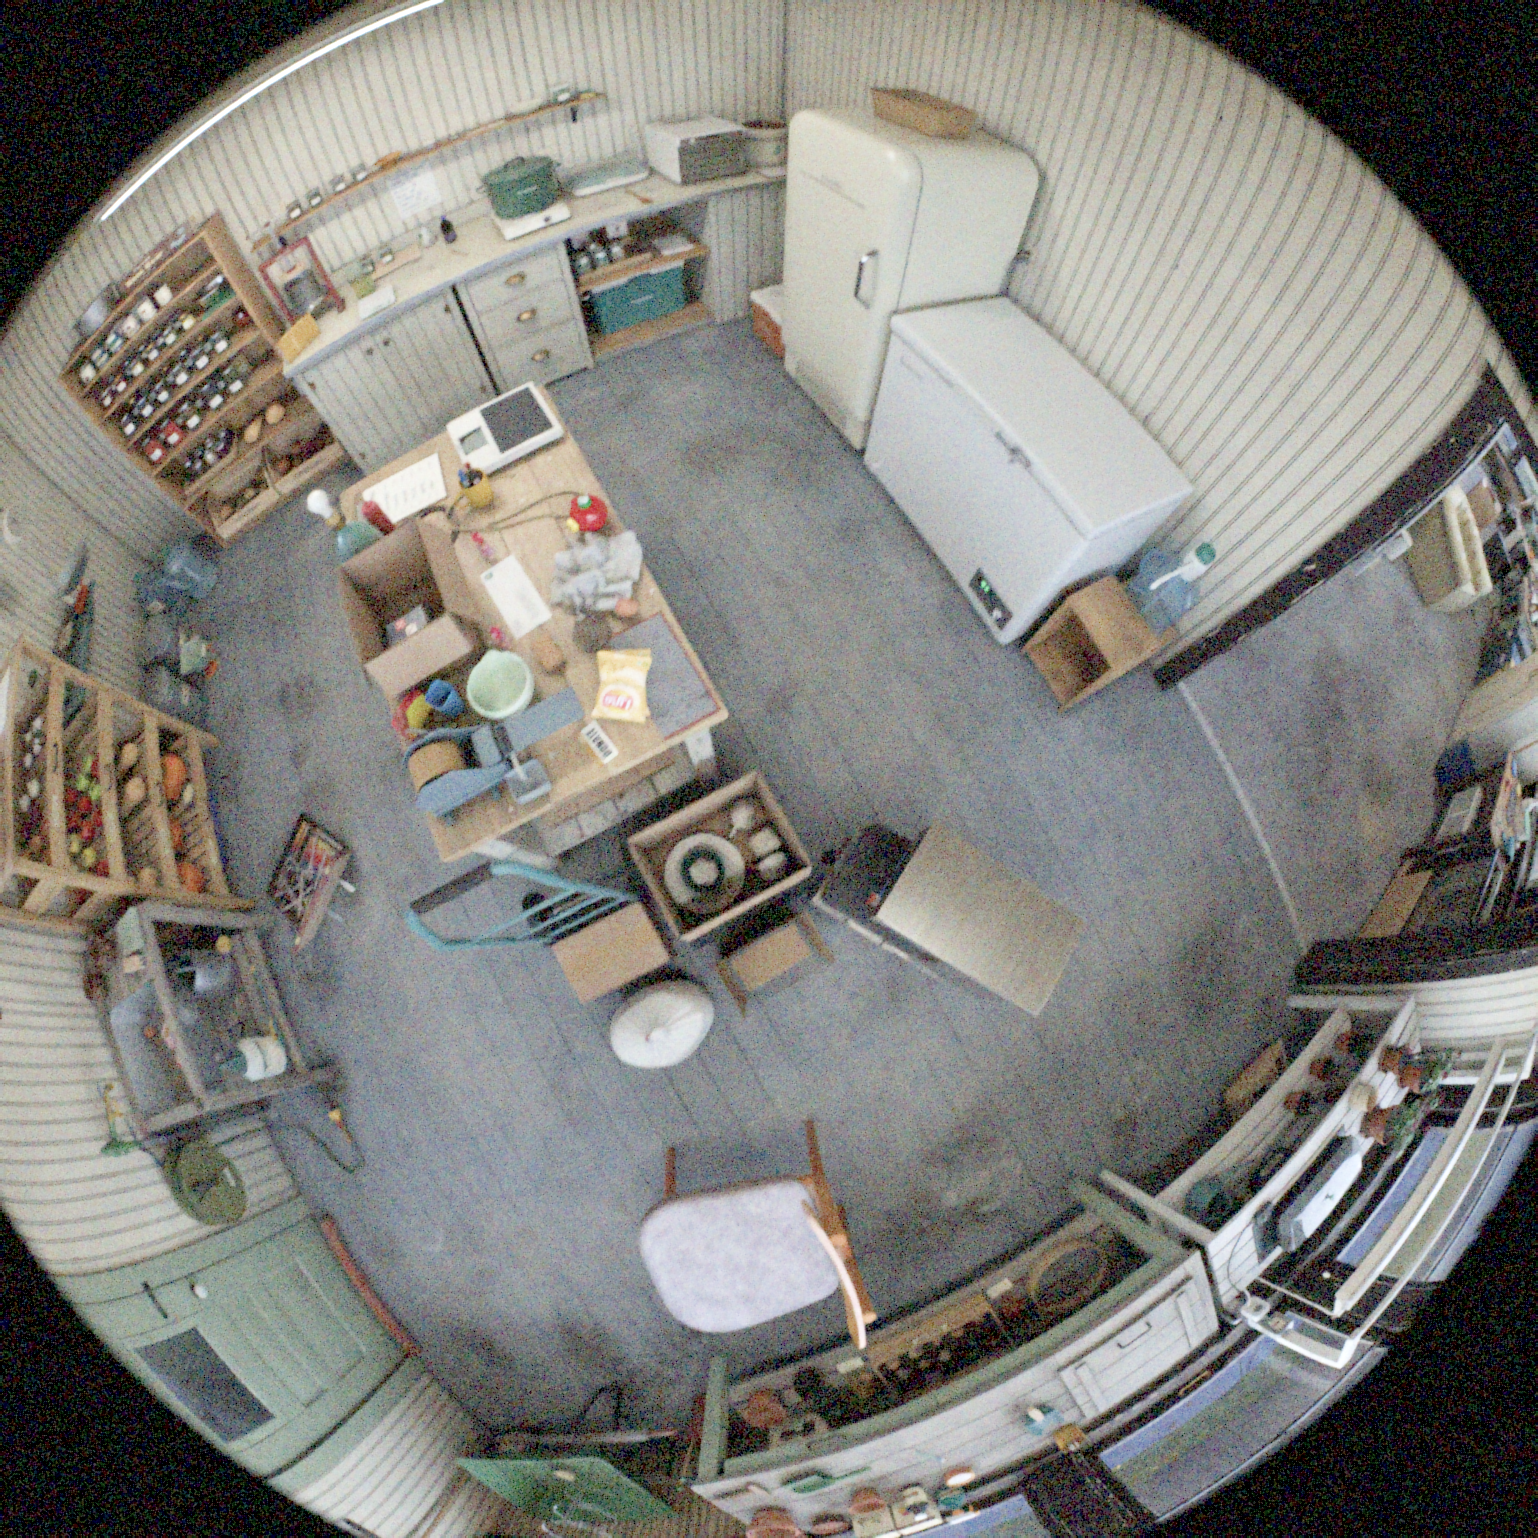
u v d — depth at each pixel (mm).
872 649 2378
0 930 843
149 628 2097
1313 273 701
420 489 1611
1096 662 2265
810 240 1789
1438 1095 963
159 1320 532
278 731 2322
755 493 2559
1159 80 501
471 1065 2006
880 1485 857
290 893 2035
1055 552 1762
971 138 1225
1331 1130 1140
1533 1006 487
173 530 2451
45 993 995
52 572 1507
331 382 1997
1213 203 826
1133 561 2172
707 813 1976
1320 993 1879
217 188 874
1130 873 2159
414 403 2391
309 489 2658
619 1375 1661
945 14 784
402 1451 961
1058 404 1671
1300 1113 1441
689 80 1635
